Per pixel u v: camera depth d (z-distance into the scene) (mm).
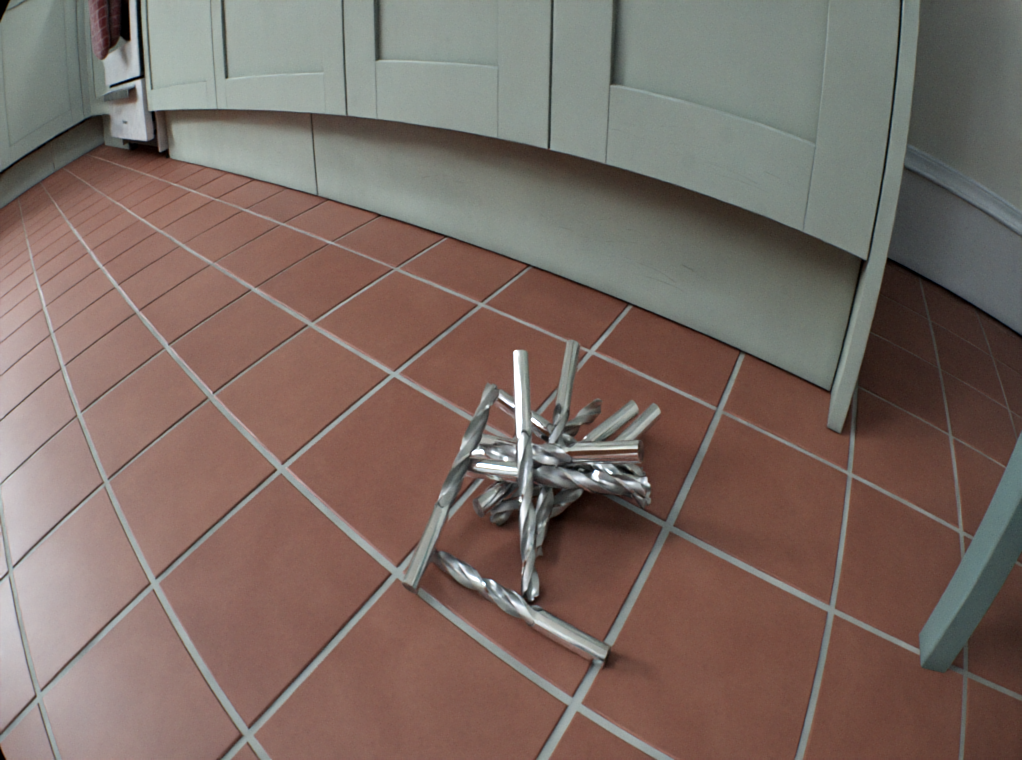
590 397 531
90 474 419
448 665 327
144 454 448
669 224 591
